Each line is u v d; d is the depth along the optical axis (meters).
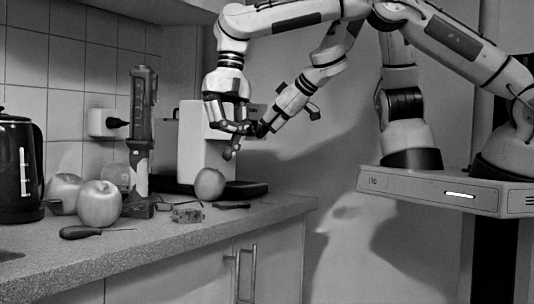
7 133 1.287
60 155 1.800
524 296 1.648
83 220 1.265
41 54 1.708
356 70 2.252
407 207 2.192
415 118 1.769
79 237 1.148
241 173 2.452
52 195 1.389
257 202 1.799
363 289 2.266
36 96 1.701
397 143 1.727
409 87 1.785
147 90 1.401
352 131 2.265
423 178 1.560
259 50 2.405
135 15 2.015
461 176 1.503
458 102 2.112
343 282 2.296
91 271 1.011
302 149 2.345
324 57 1.513
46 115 1.740
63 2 1.772
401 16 1.388
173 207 1.622
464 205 1.445
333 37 1.538
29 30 1.664
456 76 2.112
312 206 1.959
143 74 1.400
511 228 1.685
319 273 2.333
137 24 2.092
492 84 1.396
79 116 1.862
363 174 1.760
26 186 1.313
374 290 2.250
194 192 1.878
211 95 1.358
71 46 1.812
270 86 2.391
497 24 1.639
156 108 2.224
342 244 2.293
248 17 1.380
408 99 1.761
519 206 1.381
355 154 2.263
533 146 1.392
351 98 2.262
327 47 1.529
